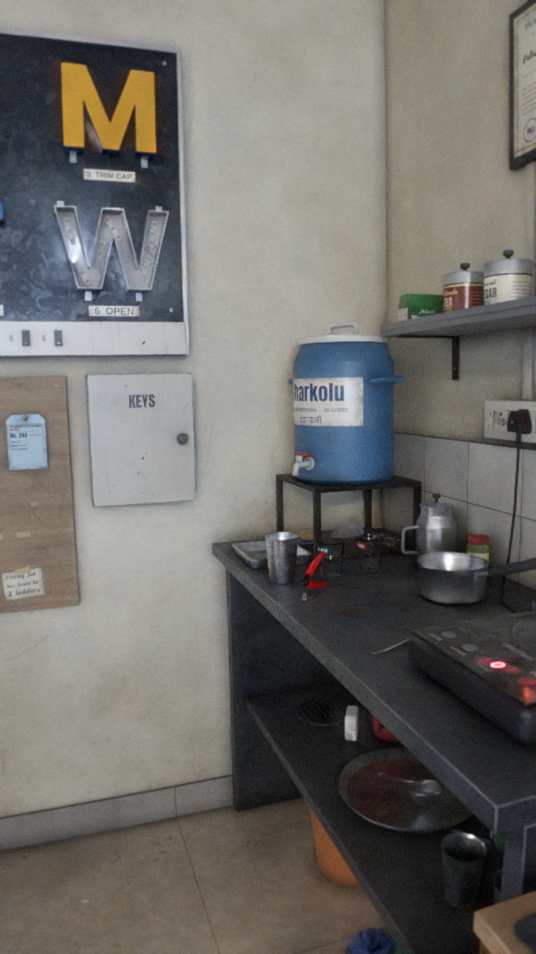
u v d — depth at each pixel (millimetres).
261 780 1995
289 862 1758
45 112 1605
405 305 1571
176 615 1898
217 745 1987
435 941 1051
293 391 1768
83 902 1616
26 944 1482
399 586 1451
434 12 1642
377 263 1966
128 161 1681
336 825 1358
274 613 1369
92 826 1882
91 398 1667
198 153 1764
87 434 1761
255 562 1600
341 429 1661
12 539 1714
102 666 1847
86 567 1802
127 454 1712
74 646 1816
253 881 1689
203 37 1731
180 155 1715
